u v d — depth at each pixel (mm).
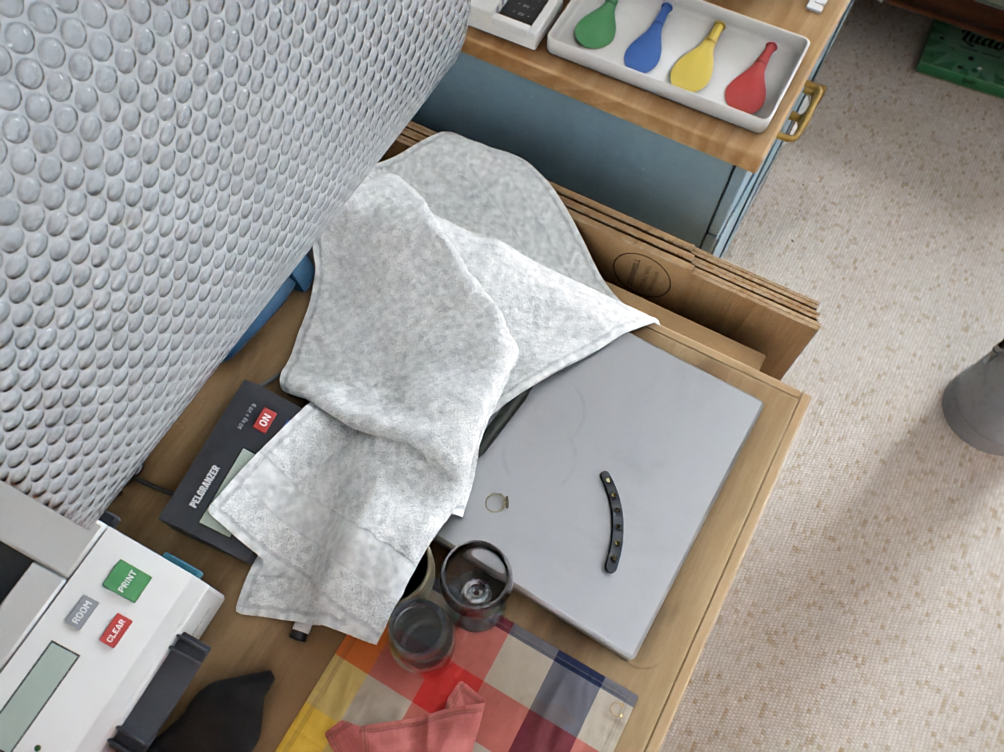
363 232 887
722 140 1000
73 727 635
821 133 2154
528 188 1070
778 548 1692
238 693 725
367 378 871
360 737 729
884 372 1860
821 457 1775
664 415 831
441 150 1104
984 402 1685
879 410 1821
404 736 733
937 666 1594
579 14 1087
